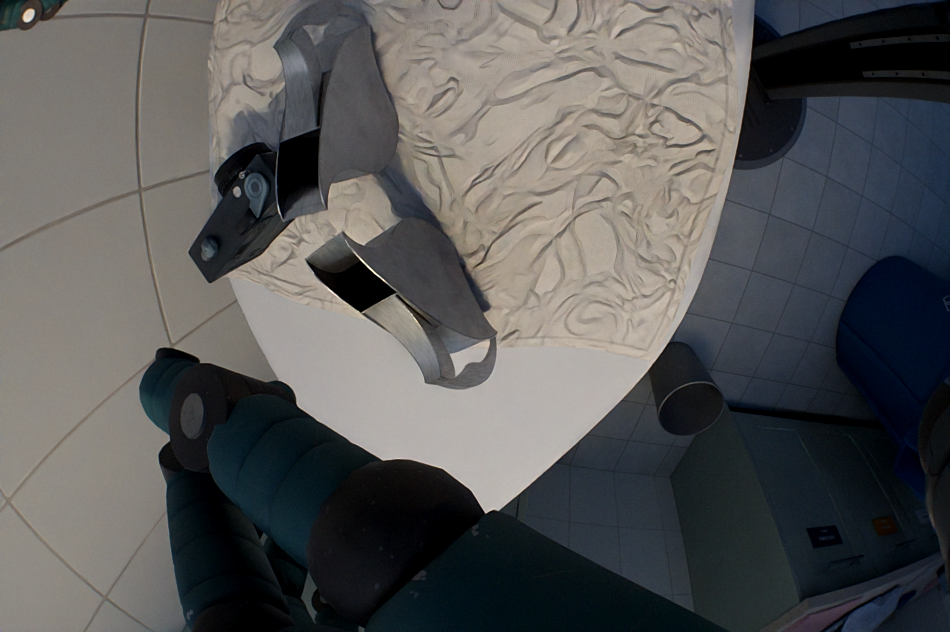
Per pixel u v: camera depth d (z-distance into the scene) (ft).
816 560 2.054
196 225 1.274
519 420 1.087
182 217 1.183
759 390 4.119
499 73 0.677
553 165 0.752
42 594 0.391
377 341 1.040
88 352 0.819
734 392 4.197
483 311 0.938
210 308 1.465
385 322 0.631
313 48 0.470
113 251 0.878
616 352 0.929
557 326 0.923
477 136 0.748
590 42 0.613
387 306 0.606
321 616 0.276
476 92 0.703
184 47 0.862
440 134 0.757
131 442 1.027
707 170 0.688
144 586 0.954
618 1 0.555
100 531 0.791
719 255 3.492
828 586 1.762
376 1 0.621
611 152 0.716
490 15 0.616
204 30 0.909
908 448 1.825
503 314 0.932
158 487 1.163
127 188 0.872
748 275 3.514
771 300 3.574
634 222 0.775
